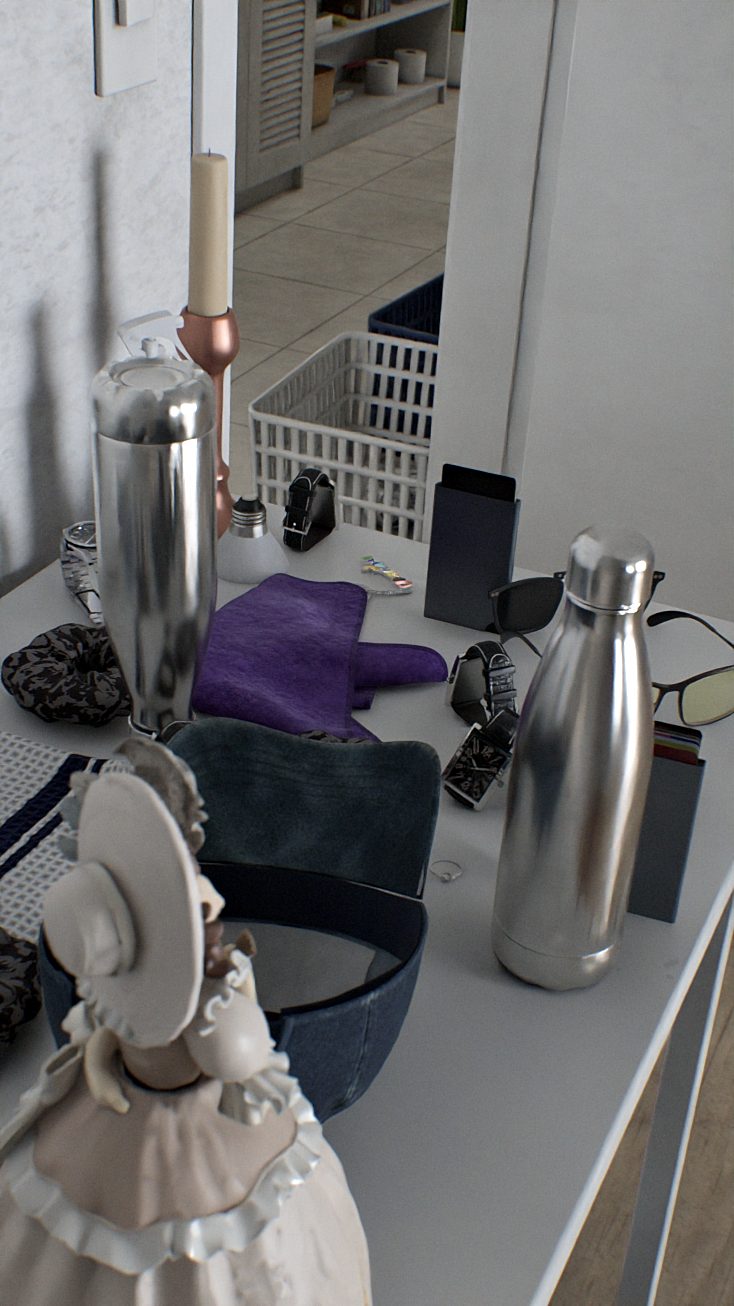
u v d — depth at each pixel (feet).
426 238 15.258
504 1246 2.435
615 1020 2.862
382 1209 2.480
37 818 3.208
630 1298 5.007
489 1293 2.363
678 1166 4.705
